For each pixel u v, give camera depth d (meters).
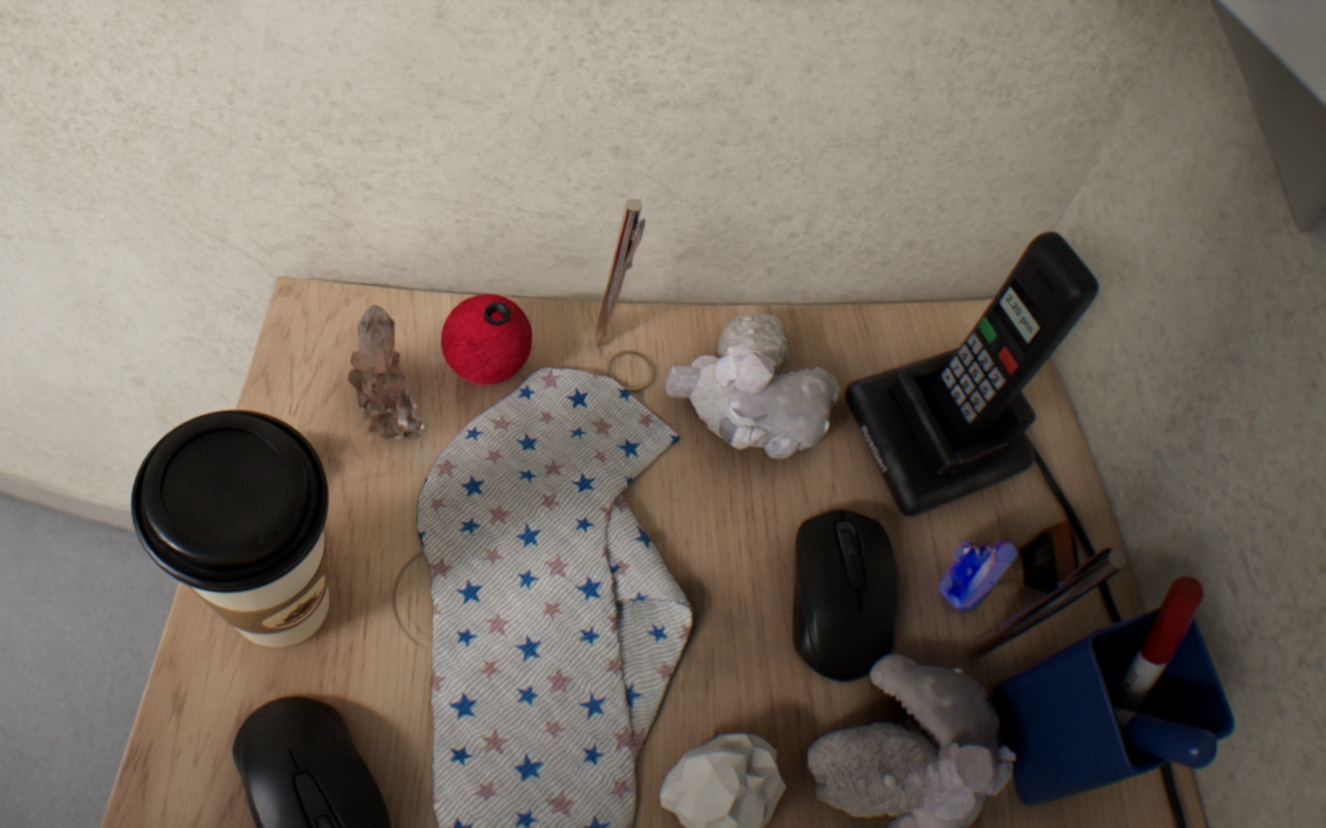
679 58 0.435
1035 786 0.197
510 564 0.375
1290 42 0.112
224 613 0.302
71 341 0.747
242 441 0.305
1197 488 0.254
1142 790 0.178
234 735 0.311
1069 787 0.179
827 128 0.440
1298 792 0.112
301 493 0.282
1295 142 0.199
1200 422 0.267
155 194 0.586
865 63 0.411
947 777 0.205
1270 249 0.244
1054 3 0.361
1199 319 0.287
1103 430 0.347
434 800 0.276
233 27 0.484
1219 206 0.287
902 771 0.218
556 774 0.278
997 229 0.456
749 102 0.441
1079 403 0.378
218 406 0.759
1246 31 0.185
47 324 0.739
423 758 0.297
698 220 0.499
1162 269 0.326
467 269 0.565
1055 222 0.442
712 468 0.415
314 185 0.546
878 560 0.322
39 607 0.936
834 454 0.404
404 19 0.457
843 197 0.466
